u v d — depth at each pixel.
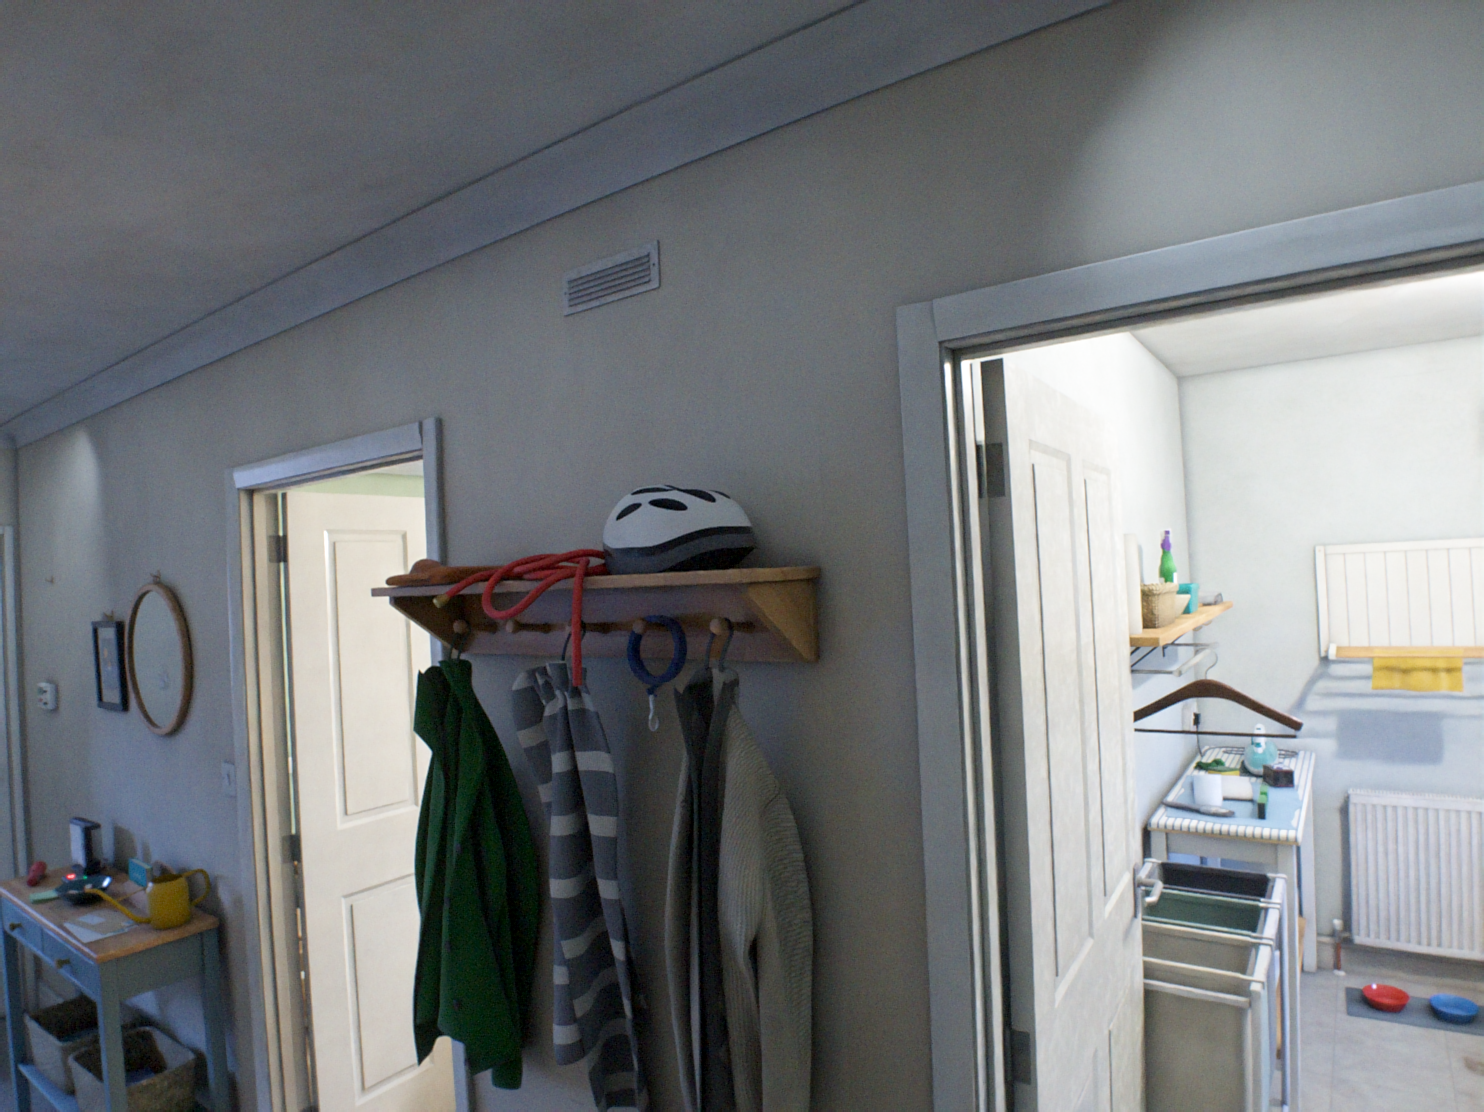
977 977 1.132
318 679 2.409
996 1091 1.143
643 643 1.433
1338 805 3.355
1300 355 3.331
